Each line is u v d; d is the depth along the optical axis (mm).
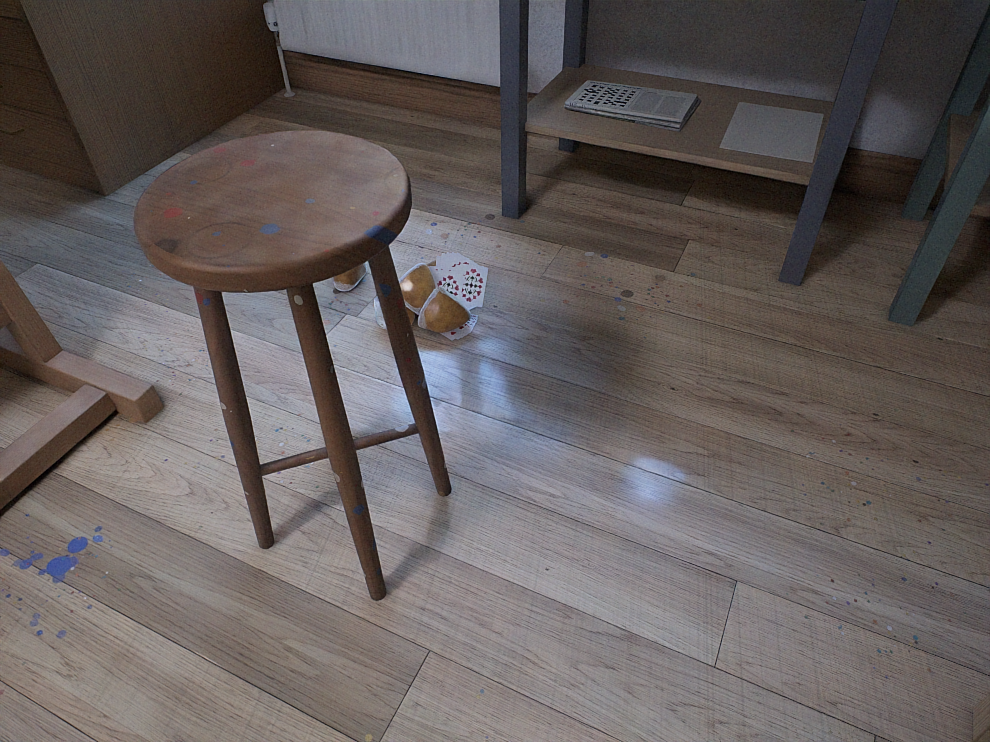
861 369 1449
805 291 1635
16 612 1103
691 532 1180
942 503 1210
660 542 1168
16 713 993
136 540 1192
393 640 1057
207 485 1272
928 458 1280
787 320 1563
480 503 1231
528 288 1667
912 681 997
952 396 1389
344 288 1661
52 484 1281
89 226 1905
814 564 1133
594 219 1875
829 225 1829
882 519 1190
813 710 972
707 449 1306
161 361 1512
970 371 1436
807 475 1259
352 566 1148
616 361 1480
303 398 1424
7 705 1001
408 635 1062
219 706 994
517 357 1496
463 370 1471
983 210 1363
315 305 776
